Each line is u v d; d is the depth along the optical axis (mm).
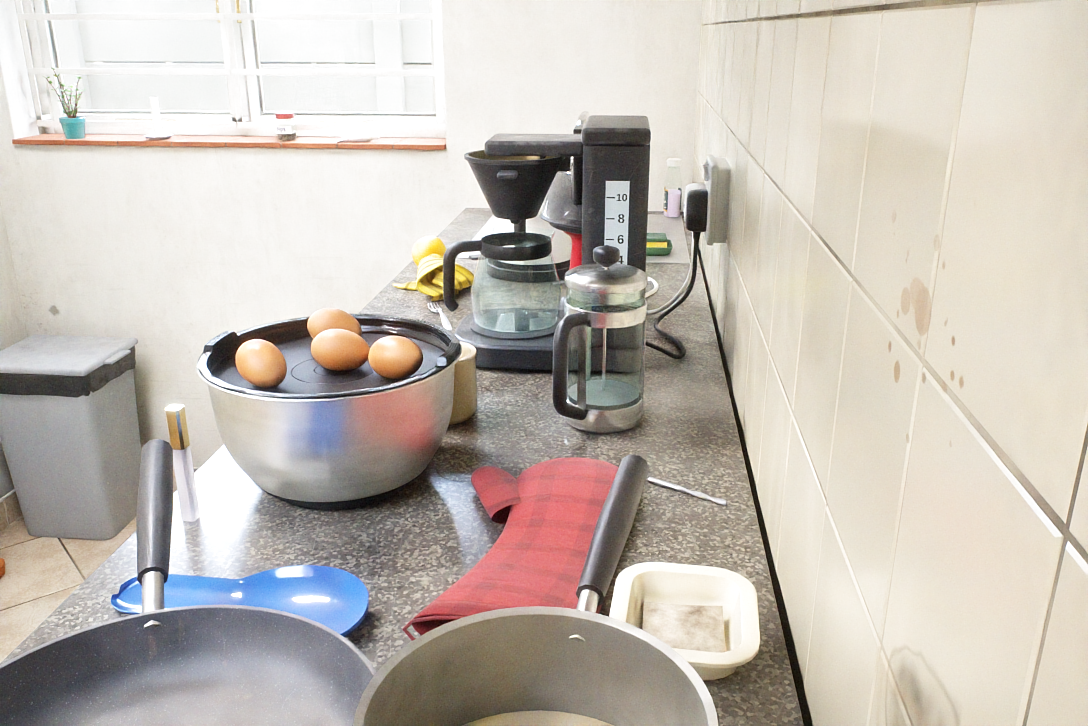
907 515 430
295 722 566
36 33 2573
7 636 2187
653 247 1916
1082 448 267
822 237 655
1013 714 305
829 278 624
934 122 409
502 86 2365
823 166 659
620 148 1158
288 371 931
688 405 1168
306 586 763
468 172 2449
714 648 687
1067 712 268
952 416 373
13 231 2636
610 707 540
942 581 379
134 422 2671
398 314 1541
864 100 542
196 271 2622
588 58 2321
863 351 523
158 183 2545
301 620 593
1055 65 291
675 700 496
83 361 2447
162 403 2779
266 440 842
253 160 2496
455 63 2357
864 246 529
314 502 887
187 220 2573
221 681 598
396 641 717
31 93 2604
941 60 402
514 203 1247
